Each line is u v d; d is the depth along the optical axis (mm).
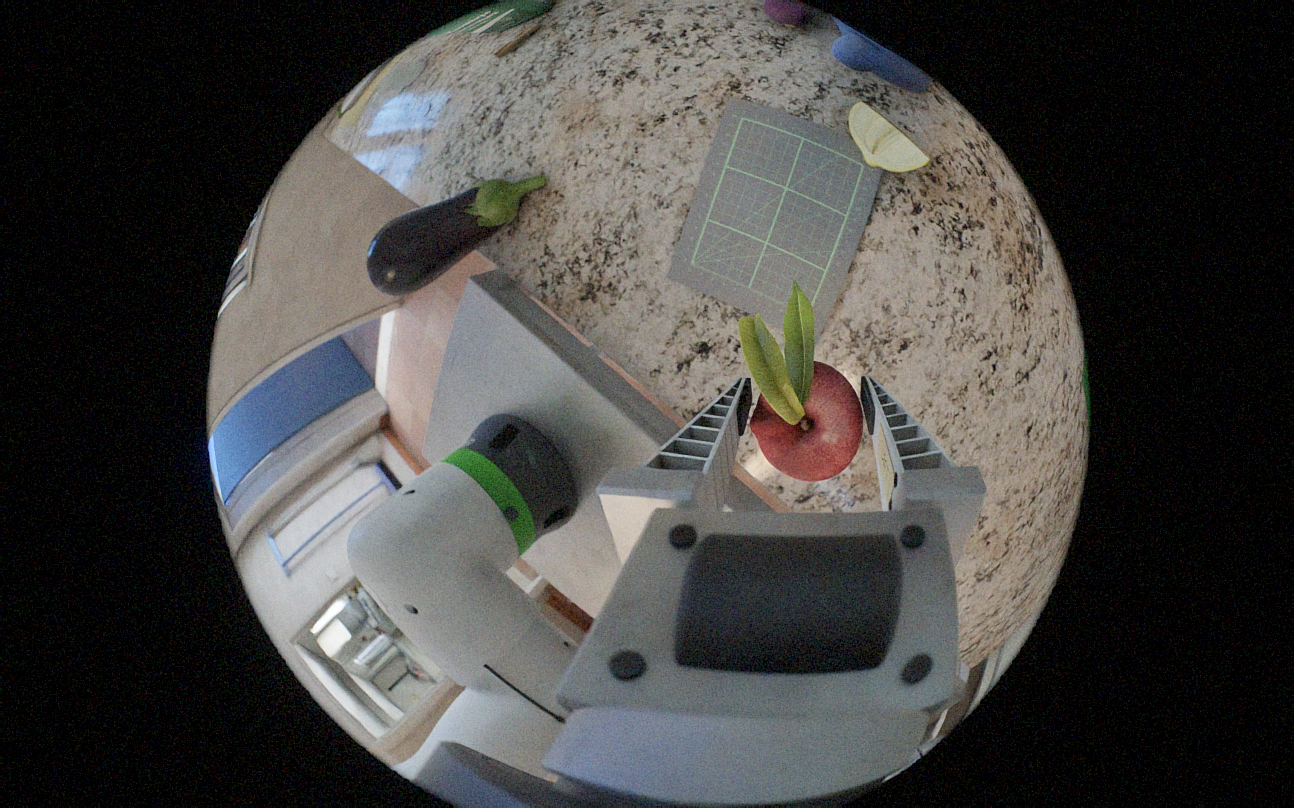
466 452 392
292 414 1827
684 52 223
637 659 58
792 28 159
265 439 1538
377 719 2712
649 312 356
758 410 170
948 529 79
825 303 286
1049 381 189
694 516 91
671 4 180
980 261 202
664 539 86
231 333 653
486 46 263
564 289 382
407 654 3973
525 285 400
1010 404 230
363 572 261
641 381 390
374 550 265
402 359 2138
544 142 318
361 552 263
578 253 360
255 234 487
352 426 2171
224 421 1189
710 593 57
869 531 73
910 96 151
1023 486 239
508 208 331
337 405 2148
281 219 678
